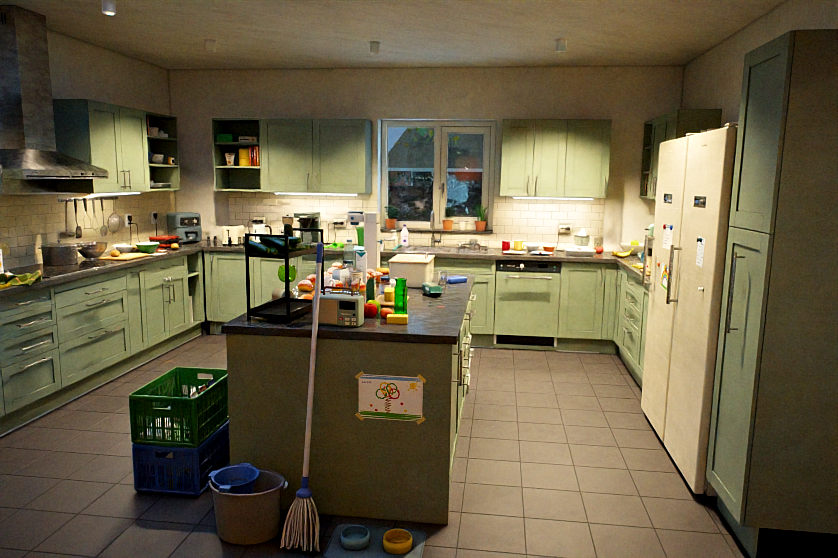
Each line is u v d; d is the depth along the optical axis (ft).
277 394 9.513
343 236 21.433
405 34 15.698
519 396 15.195
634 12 13.358
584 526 9.498
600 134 18.824
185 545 8.854
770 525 8.610
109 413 13.717
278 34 15.908
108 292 15.359
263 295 20.102
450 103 20.295
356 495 9.598
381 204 21.650
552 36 15.676
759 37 13.597
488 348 19.505
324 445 9.540
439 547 8.898
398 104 20.519
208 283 20.261
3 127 13.939
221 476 9.258
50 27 15.521
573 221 20.328
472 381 16.276
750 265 8.662
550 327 19.025
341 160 19.985
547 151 19.103
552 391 15.593
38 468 11.104
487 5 12.993
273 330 9.344
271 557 8.605
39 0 13.123
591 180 19.063
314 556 8.642
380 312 10.071
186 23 14.907
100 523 9.381
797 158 7.851
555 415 13.994
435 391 9.173
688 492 10.592
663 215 12.792
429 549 8.846
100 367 15.151
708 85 16.894
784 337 8.203
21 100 13.784
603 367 17.682
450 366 9.084
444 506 9.433
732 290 8.887
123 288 15.968
